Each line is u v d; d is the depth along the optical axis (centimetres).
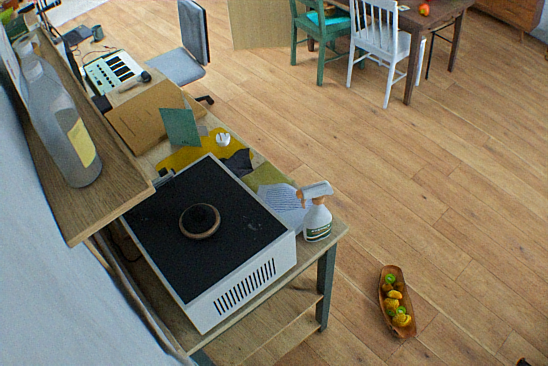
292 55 325.9
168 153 142.7
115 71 204.1
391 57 261.1
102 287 69.1
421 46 278.3
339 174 249.4
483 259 199.6
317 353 174.7
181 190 106.1
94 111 81.5
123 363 41.4
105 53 232.9
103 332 43.5
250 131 280.9
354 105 293.6
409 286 194.5
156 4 456.9
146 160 141.0
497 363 157.7
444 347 169.1
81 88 86.2
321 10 262.8
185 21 253.4
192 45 256.7
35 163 72.1
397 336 172.4
